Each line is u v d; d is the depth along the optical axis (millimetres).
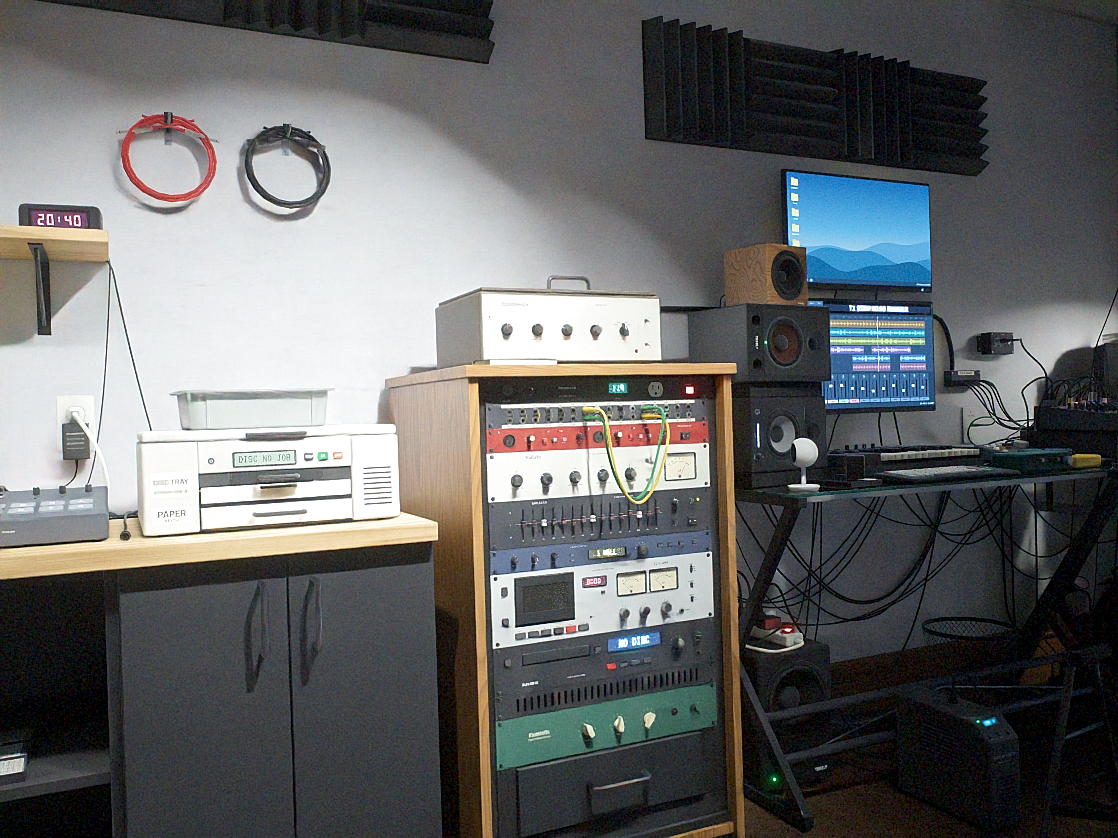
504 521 1731
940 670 2677
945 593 2950
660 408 1800
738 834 1918
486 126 2298
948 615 2955
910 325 2756
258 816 1514
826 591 2744
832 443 2759
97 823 1899
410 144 2215
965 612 2987
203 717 1479
